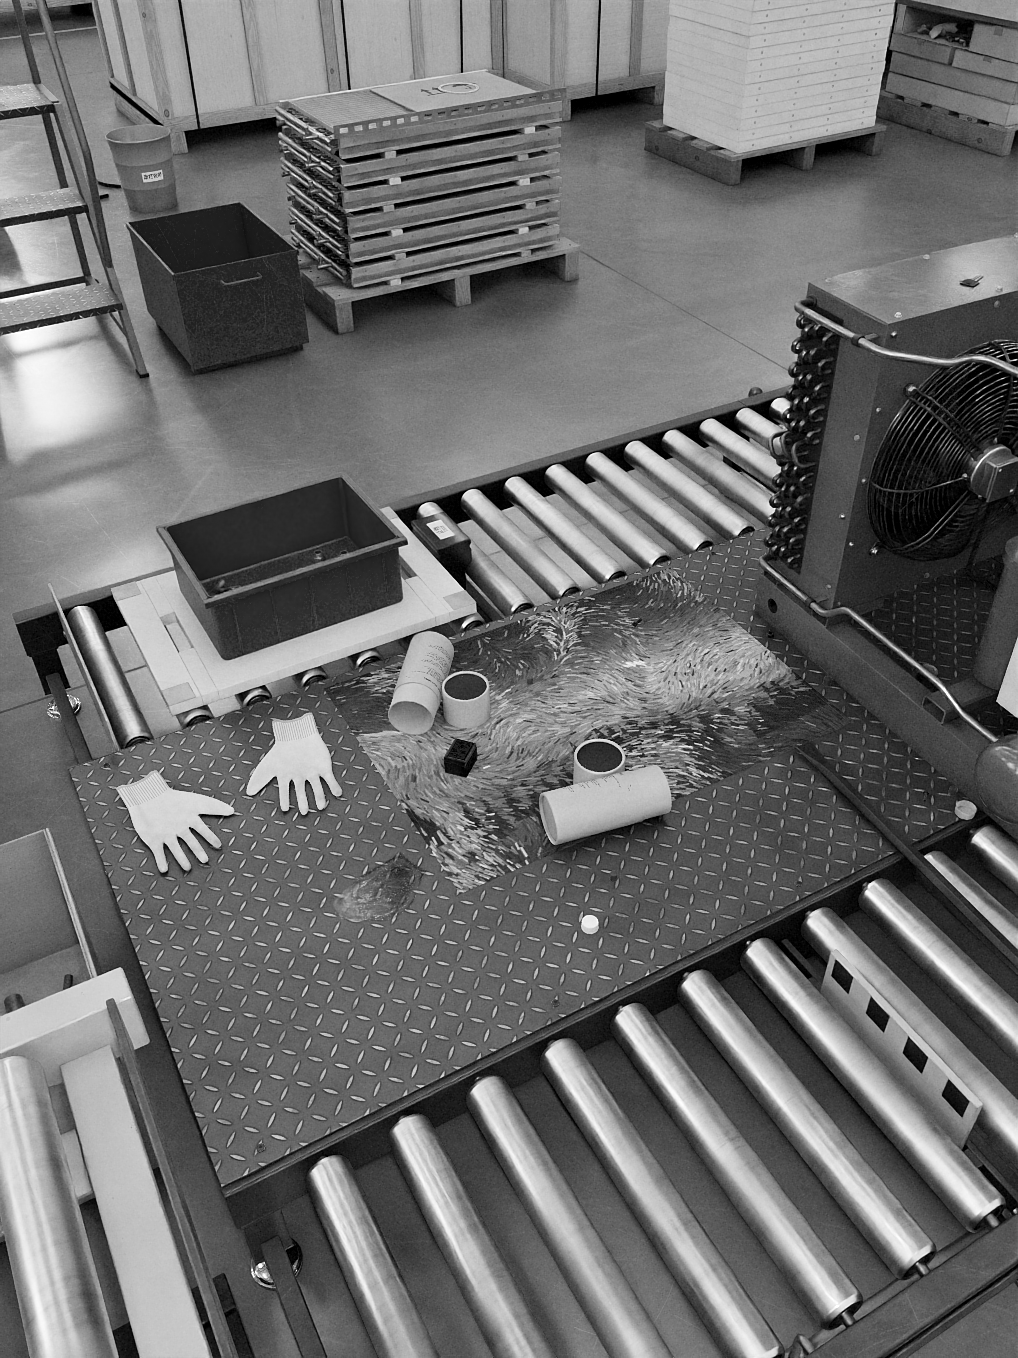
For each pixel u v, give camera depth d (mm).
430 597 2280
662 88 6182
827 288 1811
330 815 1867
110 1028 1122
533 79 6061
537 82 6018
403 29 5914
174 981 1627
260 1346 1506
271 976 1630
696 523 3011
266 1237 1493
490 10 6069
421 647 2063
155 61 5430
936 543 2068
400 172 3803
